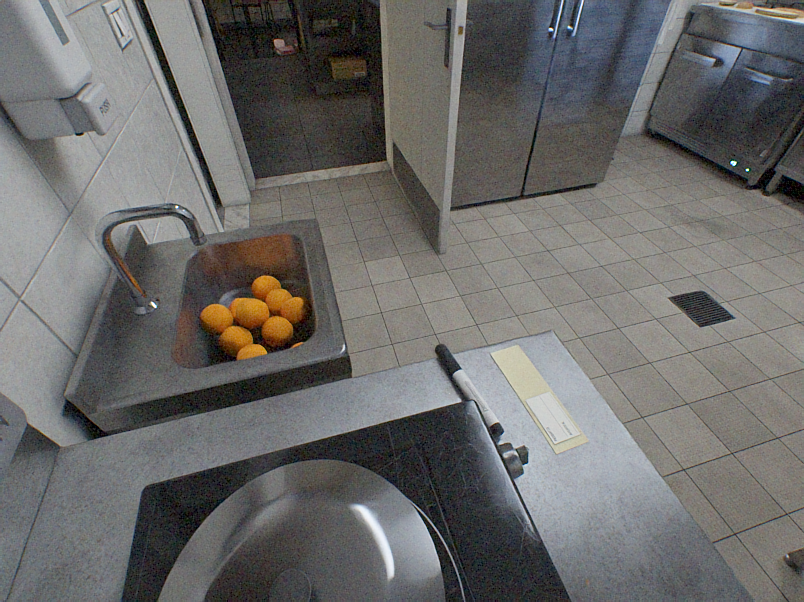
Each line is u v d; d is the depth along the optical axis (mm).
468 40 1806
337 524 239
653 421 1429
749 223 2323
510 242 2221
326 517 242
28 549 373
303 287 837
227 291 863
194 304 728
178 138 1267
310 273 724
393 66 2266
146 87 1076
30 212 523
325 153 3097
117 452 440
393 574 222
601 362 1620
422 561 231
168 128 1185
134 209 550
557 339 548
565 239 2235
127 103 919
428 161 2003
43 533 383
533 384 495
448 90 1580
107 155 771
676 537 373
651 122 3157
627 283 1962
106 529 385
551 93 2092
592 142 2378
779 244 2173
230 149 2311
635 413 1452
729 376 1562
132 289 627
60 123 530
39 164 562
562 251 2156
